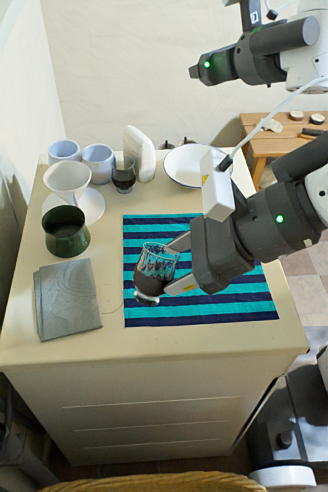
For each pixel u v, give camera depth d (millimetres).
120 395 816
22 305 738
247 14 605
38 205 917
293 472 1131
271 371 768
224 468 1311
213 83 685
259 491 715
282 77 599
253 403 912
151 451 1200
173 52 1707
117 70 1751
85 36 1634
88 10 1560
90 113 1903
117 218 891
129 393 811
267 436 1185
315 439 1216
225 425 1033
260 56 572
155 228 870
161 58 1723
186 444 1162
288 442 1137
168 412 919
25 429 1107
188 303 743
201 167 457
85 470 1303
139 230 866
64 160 910
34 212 901
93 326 701
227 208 404
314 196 407
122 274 788
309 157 439
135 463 1319
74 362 673
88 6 1549
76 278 768
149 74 1775
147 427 1001
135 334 701
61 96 1828
